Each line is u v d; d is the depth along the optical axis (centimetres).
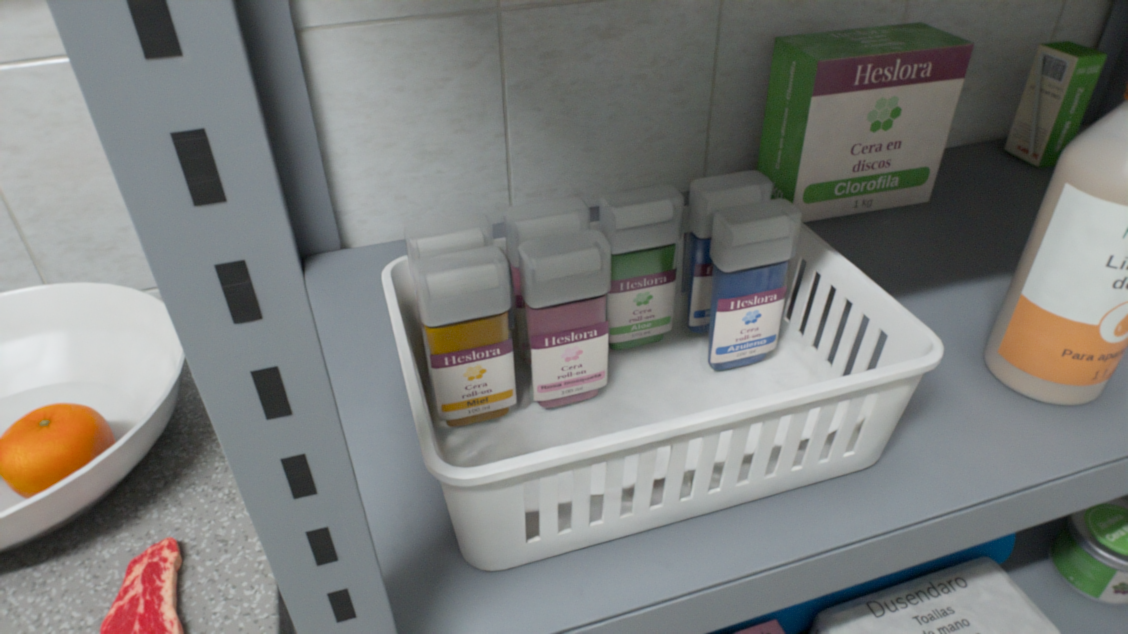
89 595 40.9
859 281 45.2
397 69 61.3
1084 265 43.1
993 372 50.8
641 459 36.8
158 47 17.1
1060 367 46.8
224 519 45.0
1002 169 77.0
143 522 44.9
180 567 42.3
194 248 20.0
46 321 54.8
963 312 57.1
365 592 30.0
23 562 42.7
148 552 42.0
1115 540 80.3
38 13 51.7
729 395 49.8
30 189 57.9
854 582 42.8
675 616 38.9
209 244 20.1
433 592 38.6
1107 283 42.9
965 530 43.4
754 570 39.2
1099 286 43.2
